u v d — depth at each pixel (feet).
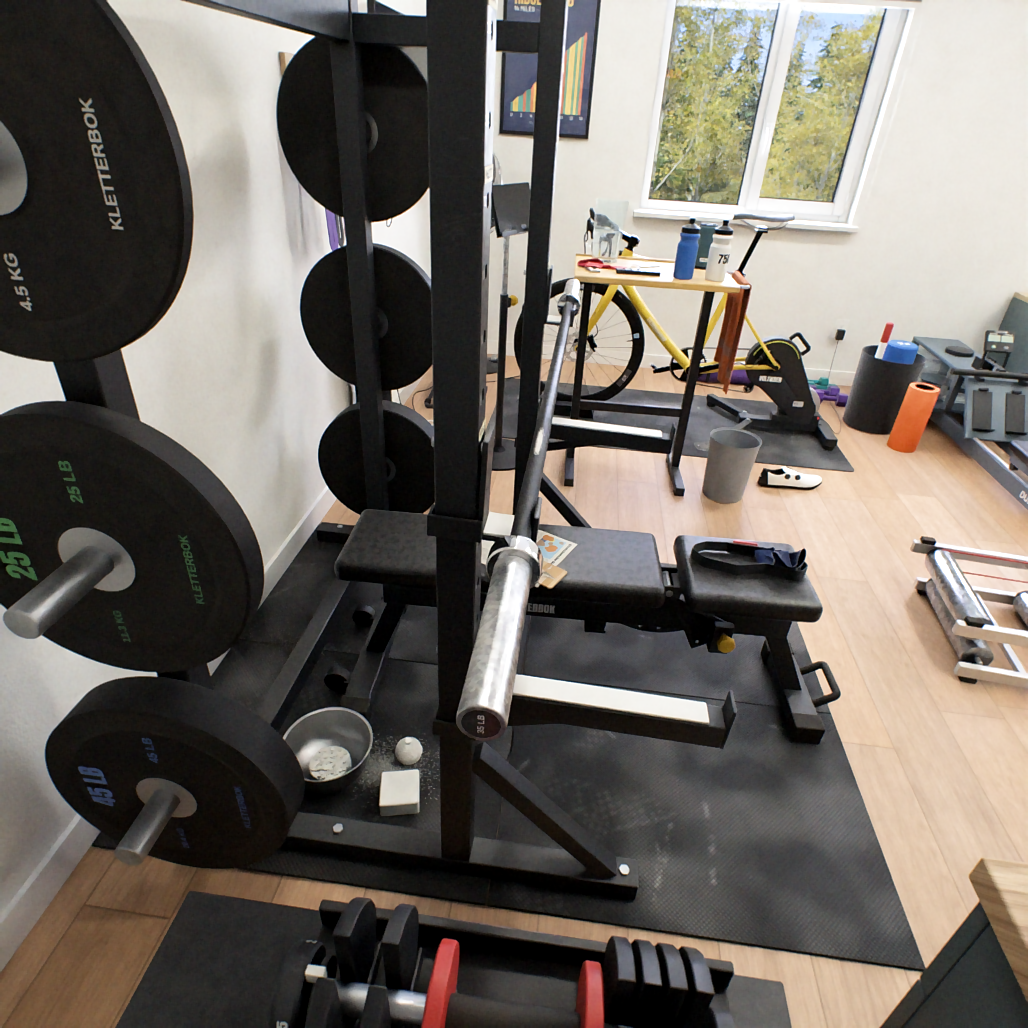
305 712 5.633
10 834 3.916
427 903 4.367
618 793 5.123
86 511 2.939
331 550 7.669
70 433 2.718
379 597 6.990
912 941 4.300
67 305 2.522
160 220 2.304
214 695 3.691
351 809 4.887
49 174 2.276
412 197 5.941
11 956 3.965
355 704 5.492
